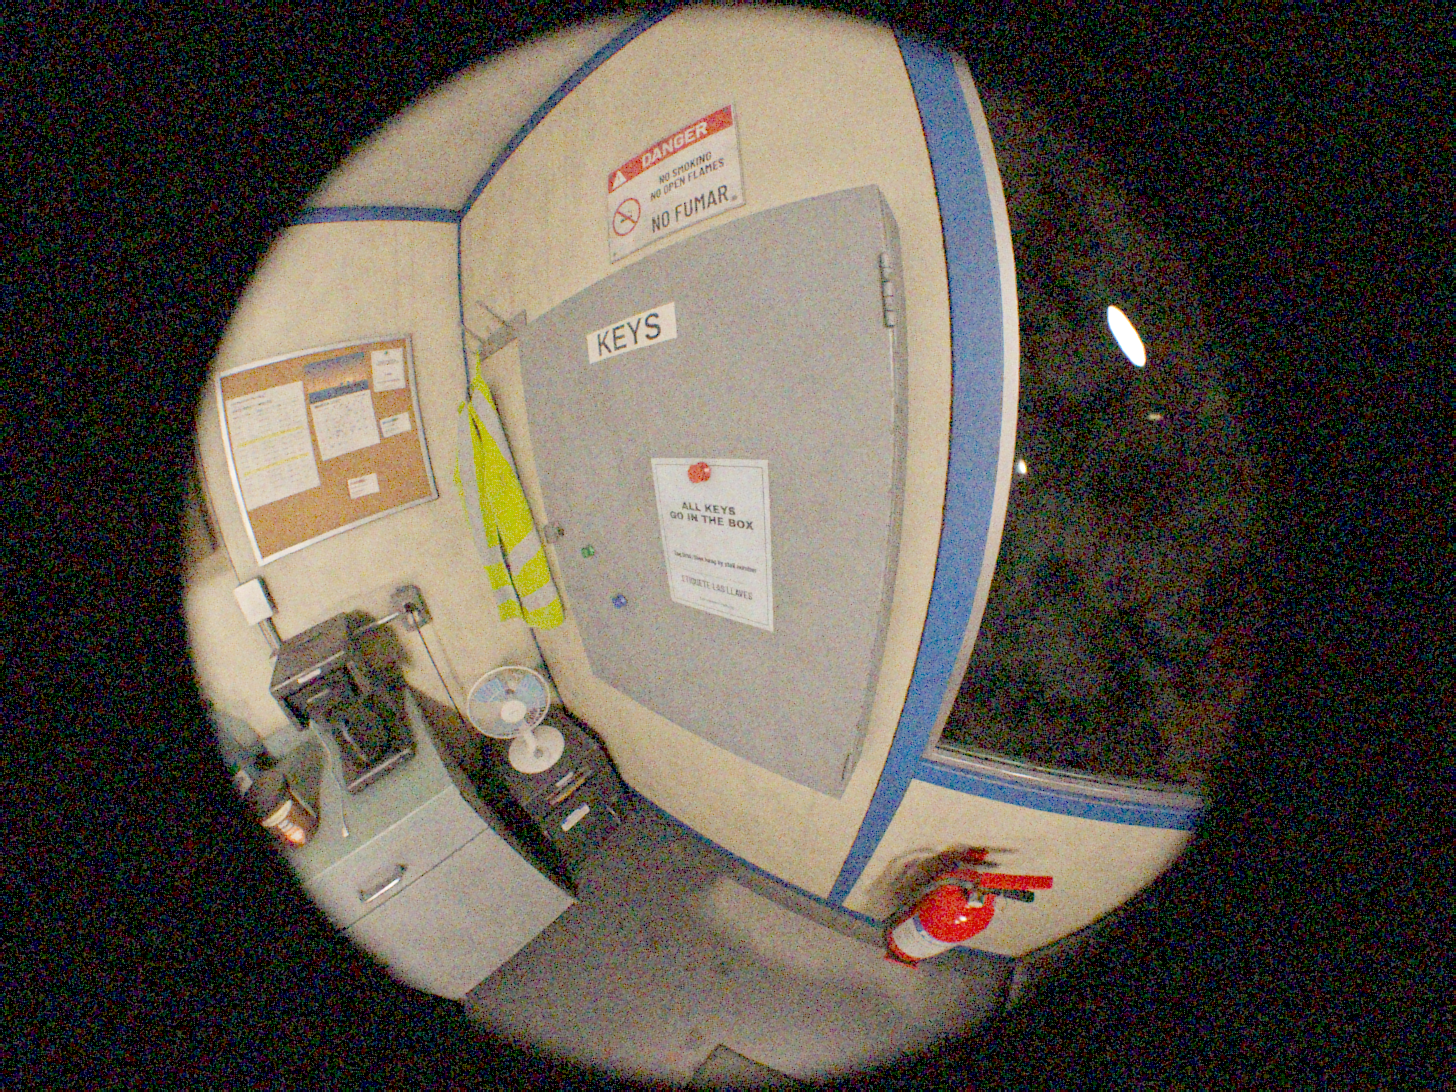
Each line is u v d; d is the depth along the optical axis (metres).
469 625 1.013
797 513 0.345
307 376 0.481
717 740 0.585
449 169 0.464
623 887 0.957
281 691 0.339
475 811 0.588
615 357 0.404
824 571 0.351
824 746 0.441
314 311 0.446
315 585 0.593
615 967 0.668
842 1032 0.440
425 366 0.761
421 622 0.833
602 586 0.605
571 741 1.096
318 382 0.511
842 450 0.298
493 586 0.910
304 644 0.456
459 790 0.549
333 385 0.548
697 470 0.375
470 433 0.765
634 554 0.517
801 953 0.712
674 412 0.384
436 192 0.527
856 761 0.494
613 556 0.551
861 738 0.459
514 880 0.650
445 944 0.435
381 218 0.483
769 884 0.965
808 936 0.765
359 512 0.677
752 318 0.295
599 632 0.680
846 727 0.407
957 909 0.359
